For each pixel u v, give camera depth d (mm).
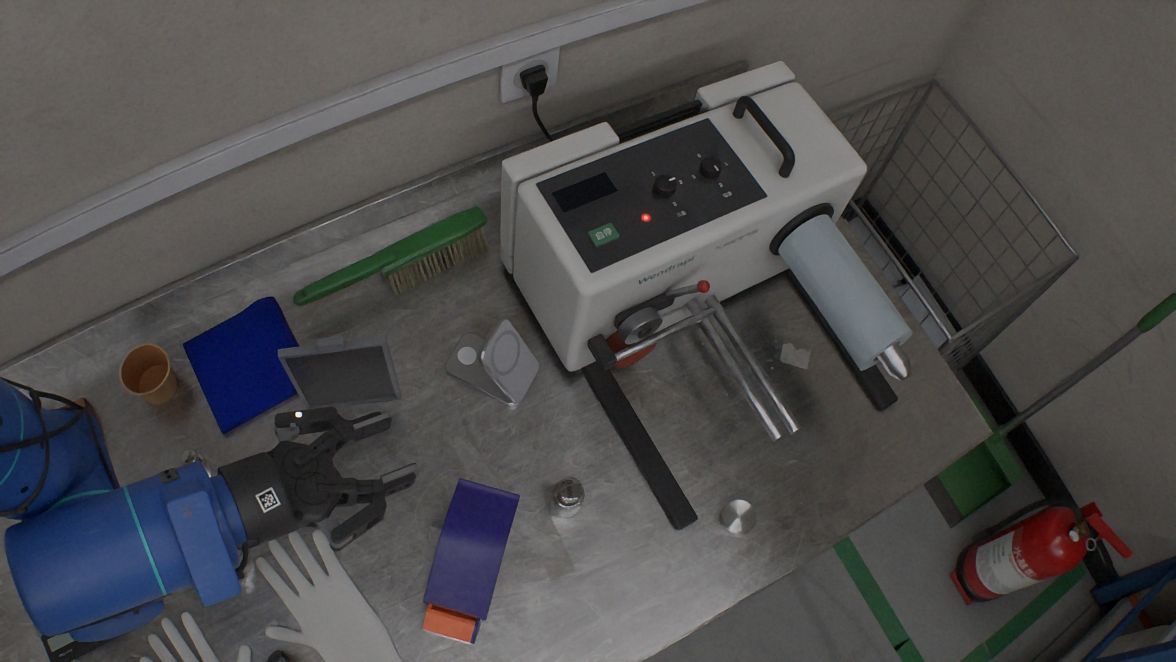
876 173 2101
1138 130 1317
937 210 1951
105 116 781
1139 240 1412
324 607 948
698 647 1721
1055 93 1471
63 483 618
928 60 1676
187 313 1111
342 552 986
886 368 991
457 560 915
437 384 1096
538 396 1100
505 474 1049
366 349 943
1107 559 1405
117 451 1012
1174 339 1405
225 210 1011
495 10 965
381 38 911
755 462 1081
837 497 1067
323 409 760
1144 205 1369
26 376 1020
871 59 1545
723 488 1062
